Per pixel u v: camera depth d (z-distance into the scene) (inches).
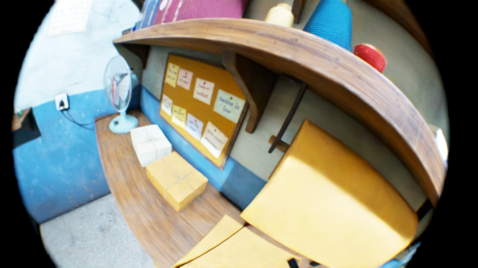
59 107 11.22
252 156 15.58
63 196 14.79
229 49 4.73
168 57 19.69
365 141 7.90
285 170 5.89
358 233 3.61
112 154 17.48
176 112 21.50
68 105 13.71
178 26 4.10
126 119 24.31
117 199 12.17
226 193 20.05
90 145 23.33
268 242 14.38
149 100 28.40
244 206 18.57
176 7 5.83
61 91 10.91
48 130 9.63
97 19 10.11
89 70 15.71
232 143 16.11
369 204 3.53
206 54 15.58
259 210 7.22
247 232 15.34
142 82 29.53
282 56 2.56
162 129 27.06
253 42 2.81
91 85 17.95
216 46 4.89
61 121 13.10
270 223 6.97
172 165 17.96
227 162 18.12
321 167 5.09
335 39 2.82
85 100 18.01
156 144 20.22
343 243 4.16
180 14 6.46
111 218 27.46
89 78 16.66
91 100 19.57
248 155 15.87
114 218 28.20
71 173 18.25
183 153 24.11
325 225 4.91
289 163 5.77
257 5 9.93
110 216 27.80
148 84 27.28
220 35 3.24
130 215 11.48
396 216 2.19
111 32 15.17
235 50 4.48
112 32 15.37
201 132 19.02
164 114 24.29
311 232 5.44
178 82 19.47
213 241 13.02
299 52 2.30
